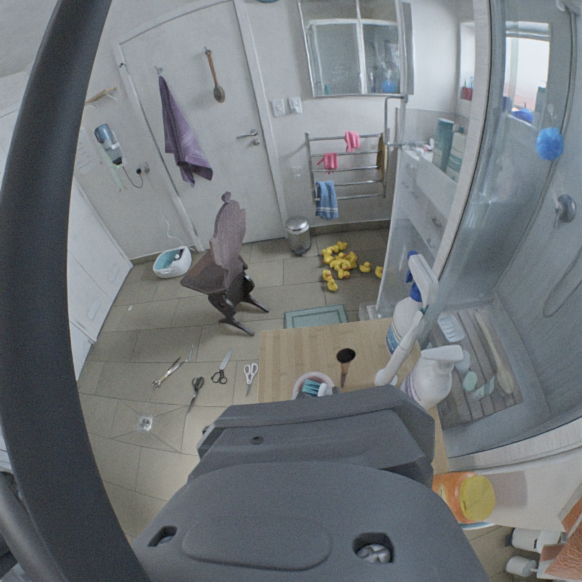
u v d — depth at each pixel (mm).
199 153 1518
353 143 1390
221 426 104
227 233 1037
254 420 103
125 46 838
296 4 768
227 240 1069
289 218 1952
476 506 170
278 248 2154
